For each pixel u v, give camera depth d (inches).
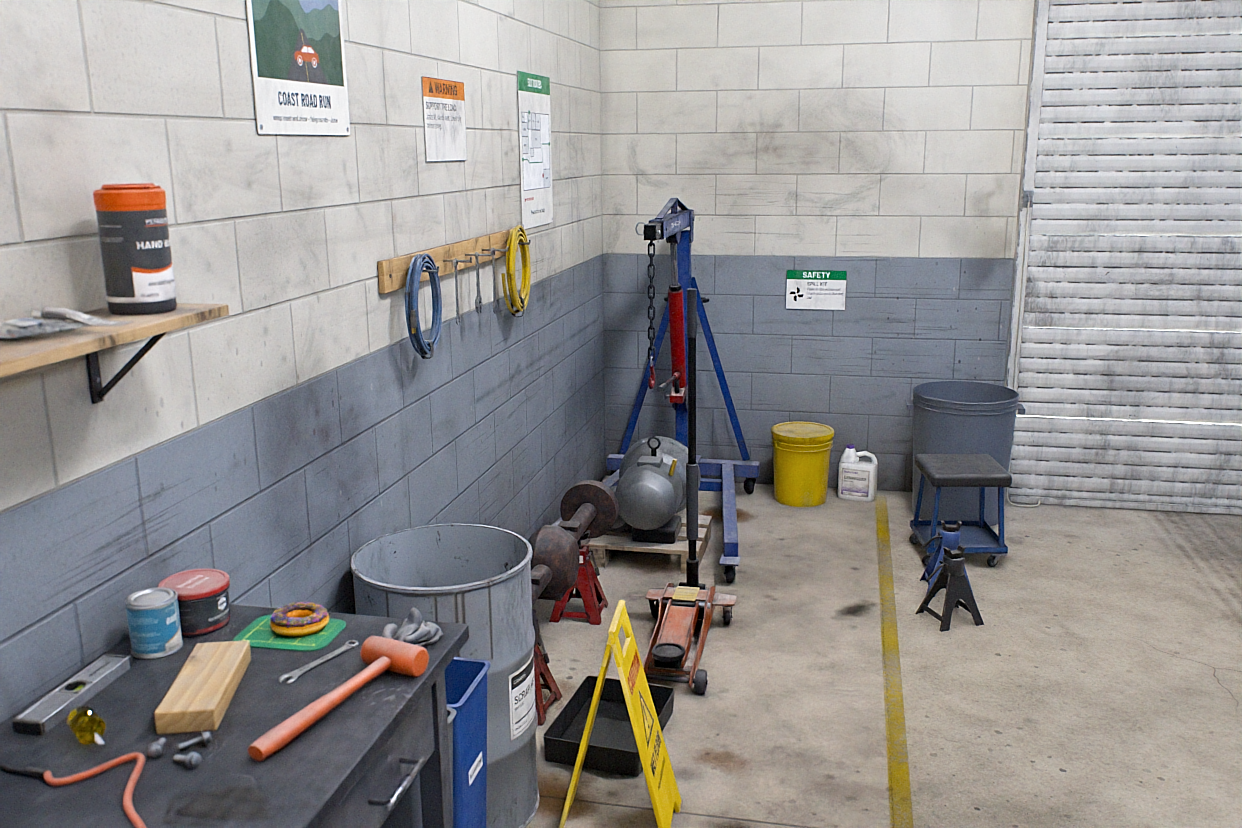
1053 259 203.53
